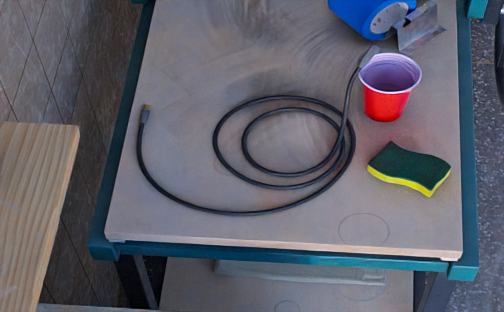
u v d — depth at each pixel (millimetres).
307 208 1572
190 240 1556
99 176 2130
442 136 1653
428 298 1849
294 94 1712
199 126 1674
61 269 1864
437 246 1527
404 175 1576
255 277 2186
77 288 2005
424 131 1660
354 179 1604
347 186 1596
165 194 1585
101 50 2056
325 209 1571
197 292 2166
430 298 1848
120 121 1732
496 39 2111
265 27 1808
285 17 1822
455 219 1556
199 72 1746
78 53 1867
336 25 1808
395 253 1544
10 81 1478
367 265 1605
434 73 1736
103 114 2120
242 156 1635
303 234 1544
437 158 1595
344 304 2143
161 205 1580
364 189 1592
